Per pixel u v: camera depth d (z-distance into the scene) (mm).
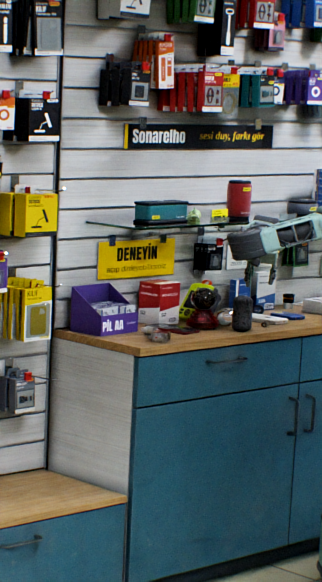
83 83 4236
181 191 4560
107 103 4251
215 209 4670
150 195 4478
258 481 4473
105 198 4362
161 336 4154
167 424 4177
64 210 4279
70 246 4304
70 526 3997
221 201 4682
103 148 4337
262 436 4451
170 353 4143
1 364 4208
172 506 4245
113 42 4284
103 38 4257
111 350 4140
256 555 4616
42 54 3979
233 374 4322
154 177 4489
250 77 4518
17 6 3988
